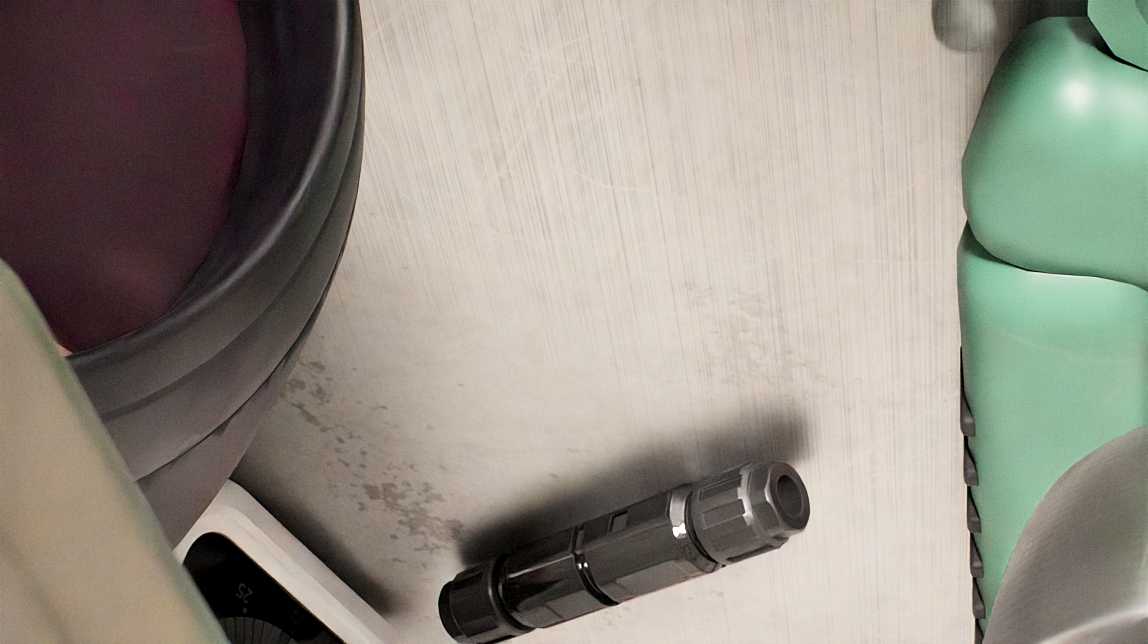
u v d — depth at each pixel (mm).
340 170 150
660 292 297
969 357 265
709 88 263
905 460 321
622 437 326
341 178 151
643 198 282
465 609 352
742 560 324
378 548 363
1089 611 142
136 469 136
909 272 286
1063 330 250
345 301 308
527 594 342
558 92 268
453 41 263
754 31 254
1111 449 160
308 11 156
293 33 158
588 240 290
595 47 260
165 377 133
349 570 370
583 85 266
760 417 317
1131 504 149
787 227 282
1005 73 234
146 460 136
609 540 331
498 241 293
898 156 268
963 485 324
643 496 338
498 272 298
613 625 372
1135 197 232
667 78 263
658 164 276
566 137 274
